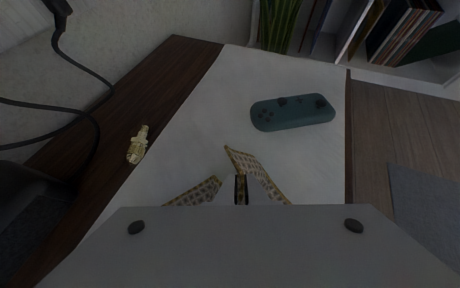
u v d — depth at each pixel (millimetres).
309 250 54
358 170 807
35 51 228
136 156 222
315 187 213
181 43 411
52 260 174
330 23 1279
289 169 227
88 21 274
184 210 75
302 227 63
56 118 272
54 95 261
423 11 833
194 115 281
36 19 202
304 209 73
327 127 265
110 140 256
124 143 253
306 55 1159
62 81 265
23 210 150
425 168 810
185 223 67
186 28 514
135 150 223
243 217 70
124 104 298
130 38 352
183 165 231
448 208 704
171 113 285
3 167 166
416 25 881
